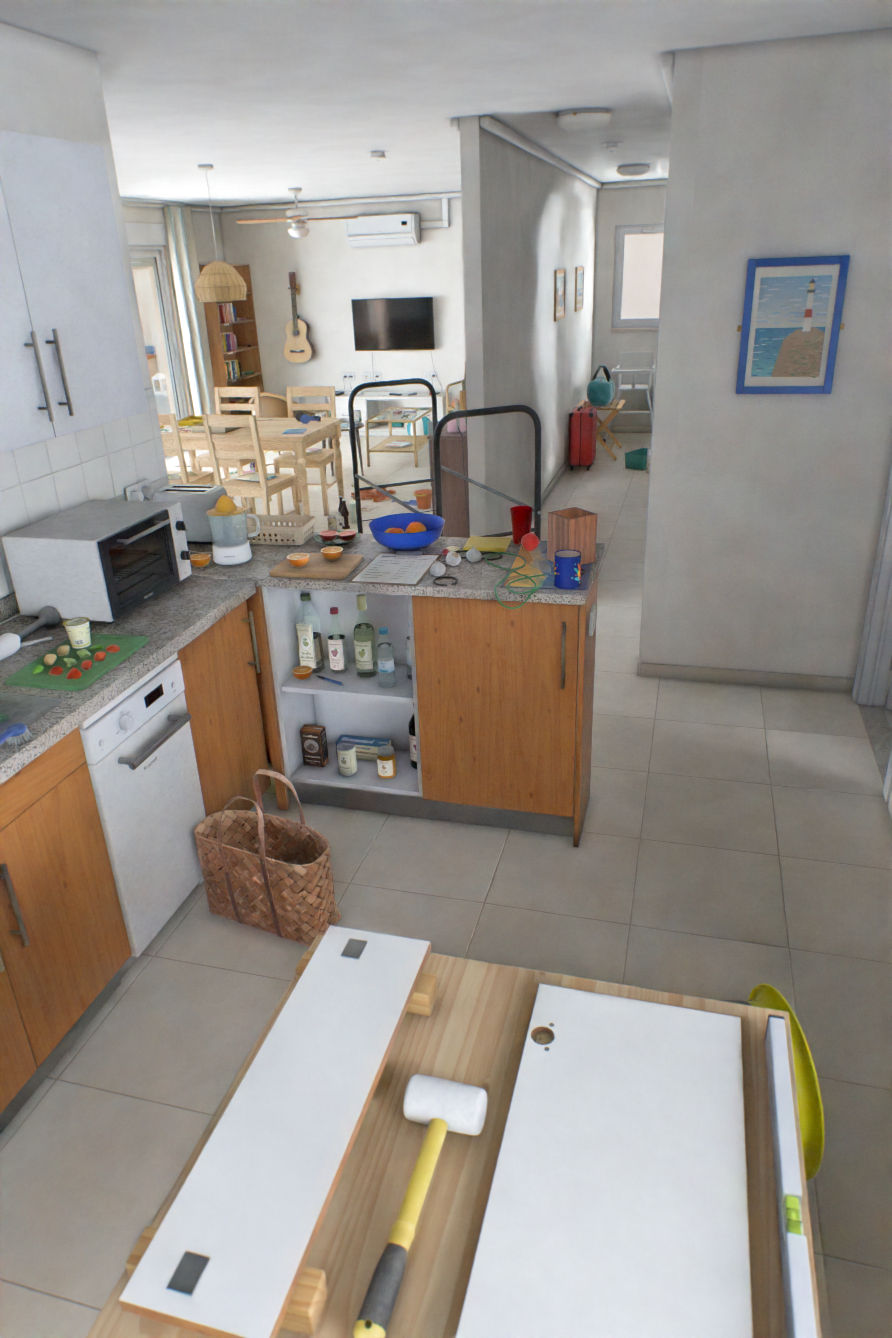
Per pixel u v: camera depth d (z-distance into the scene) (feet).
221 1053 7.578
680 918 8.884
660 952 8.464
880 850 9.750
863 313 11.193
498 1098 3.995
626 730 12.422
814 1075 5.661
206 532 10.719
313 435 21.287
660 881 9.417
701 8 8.813
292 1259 3.182
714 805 10.663
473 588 9.022
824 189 10.774
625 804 10.757
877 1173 6.371
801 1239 3.221
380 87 12.079
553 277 23.056
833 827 10.168
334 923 8.955
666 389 12.176
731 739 12.079
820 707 12.813
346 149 18.426
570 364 27.231
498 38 9.665
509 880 9.531
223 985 8.297
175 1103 7.140
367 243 32.247
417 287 32.834
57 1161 6.713
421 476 27.605
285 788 10.810
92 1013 7.965
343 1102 3.770
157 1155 6.726
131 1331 3.175
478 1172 3.676
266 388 35.999
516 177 17.898
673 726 12.473
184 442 21.711
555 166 22.089
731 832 10.157
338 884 9.583
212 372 33.022
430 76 11.501
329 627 10.797
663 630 13.593
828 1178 6.352
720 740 12.066
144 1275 3.151
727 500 12.560
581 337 29.188
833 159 10.630
